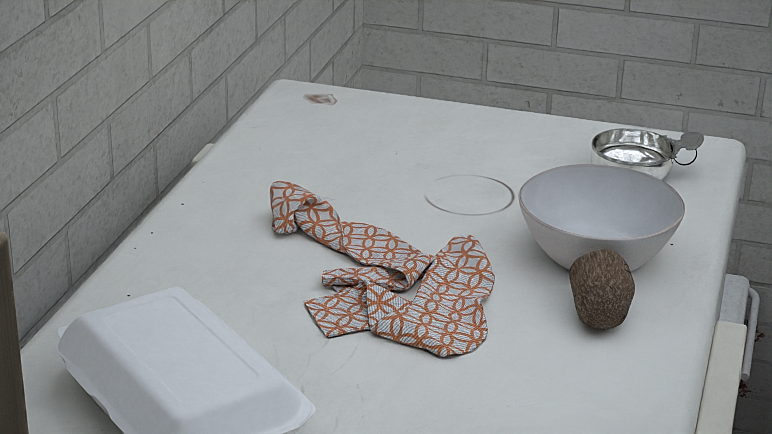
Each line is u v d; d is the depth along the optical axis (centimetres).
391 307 137.7
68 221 157.5
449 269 144.5
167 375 116.7
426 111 179.8
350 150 169.7
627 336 136.1
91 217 162.8
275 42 212.7
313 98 182.3
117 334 121.7
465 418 124.3
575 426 123.7
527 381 129.3
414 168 165.9
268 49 210.3
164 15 173.6
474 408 125.6
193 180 162.1
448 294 141.2
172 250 148.3
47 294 155.3
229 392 114.6
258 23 204.7
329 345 133.7
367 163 166.8
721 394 132.7
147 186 176.3
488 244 150.9
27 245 149.4
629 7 240.4
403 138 172.8
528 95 251.9
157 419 113.0
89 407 124.5
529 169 166.3
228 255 147.7
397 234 152.3
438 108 180.6
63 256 157.6
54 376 128.4
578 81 248.3
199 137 189.9
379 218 155.3
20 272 148.9
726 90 241.9
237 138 171.8
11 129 142.8
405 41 253.9
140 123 171.6
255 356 119.3
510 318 138.4
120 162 167.9
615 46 243.9
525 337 135.6
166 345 120.5
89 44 156.1
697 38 239.5
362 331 135.9
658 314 139.6
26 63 143.7
